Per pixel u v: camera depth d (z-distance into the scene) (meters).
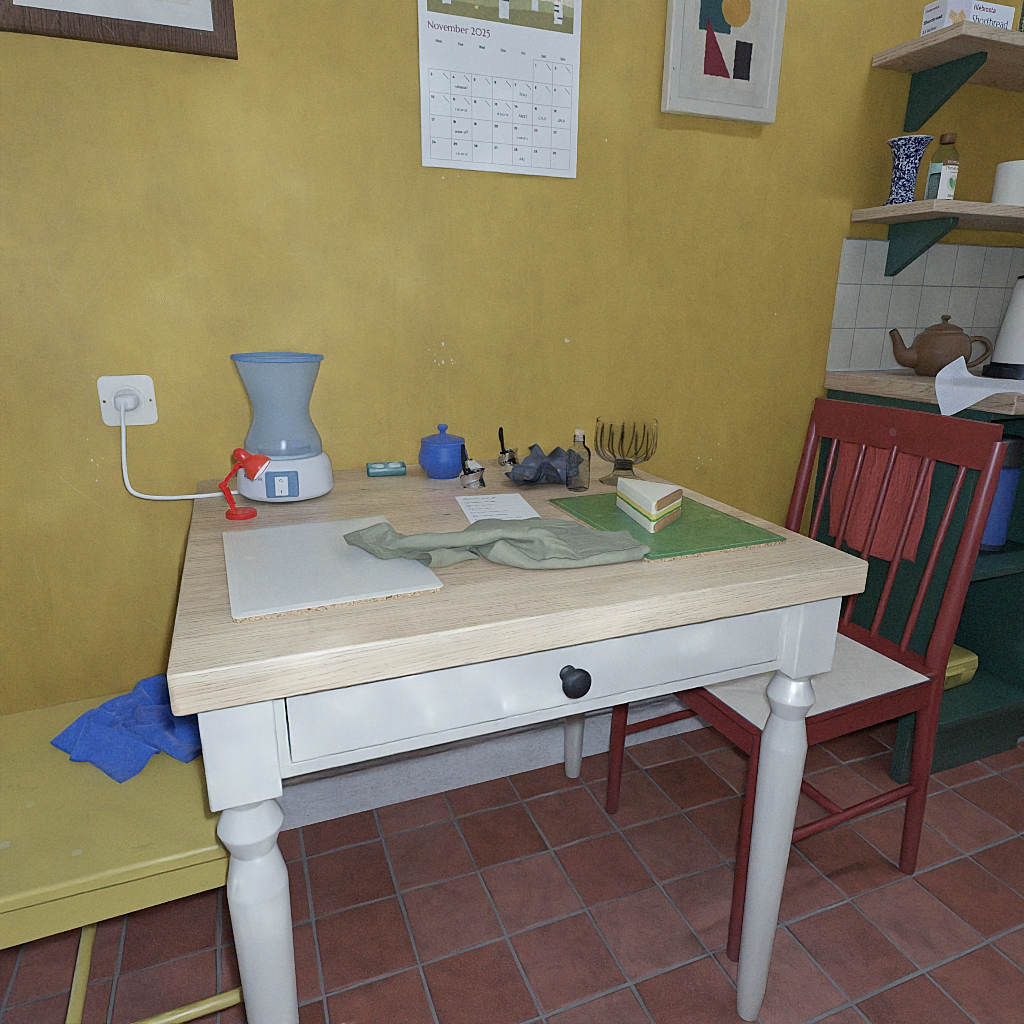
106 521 1.201
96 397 1.146
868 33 1.488
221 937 1.219
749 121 1.428
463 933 1.230
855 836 1.464
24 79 1.008
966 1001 1.117
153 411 1.177
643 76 1.336
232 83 1.100
